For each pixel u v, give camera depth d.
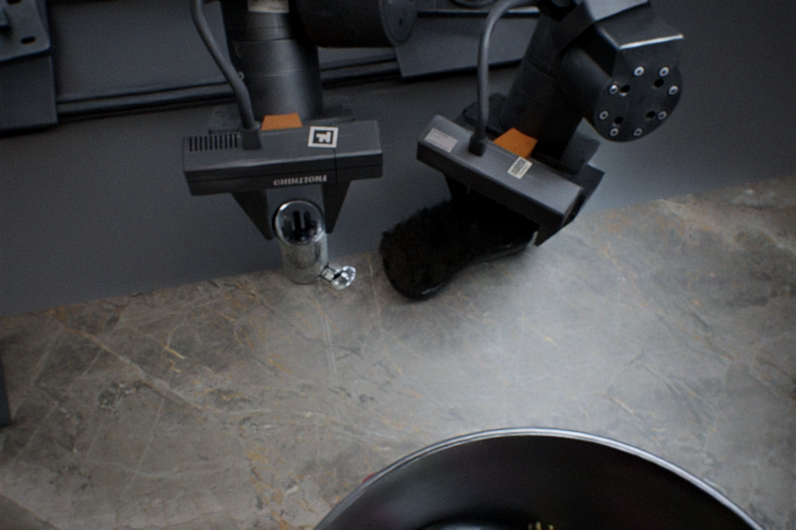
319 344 0.645
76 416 0.609
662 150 0.745
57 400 0.613
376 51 0.765
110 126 0.711
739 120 0.763
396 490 0.431
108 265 0.659
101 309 0.643
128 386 0.620
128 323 0.640
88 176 0.690
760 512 0.620
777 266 0.704
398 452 0.616
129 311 0.644
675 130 0.754
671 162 0.740
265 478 0.601
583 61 0.479
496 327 0.662
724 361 0.666
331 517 0.380
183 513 0.587
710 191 0.730
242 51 0.481
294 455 0.609
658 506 0.445
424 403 0.632
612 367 0.656
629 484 0.442
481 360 0.650
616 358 0.660
